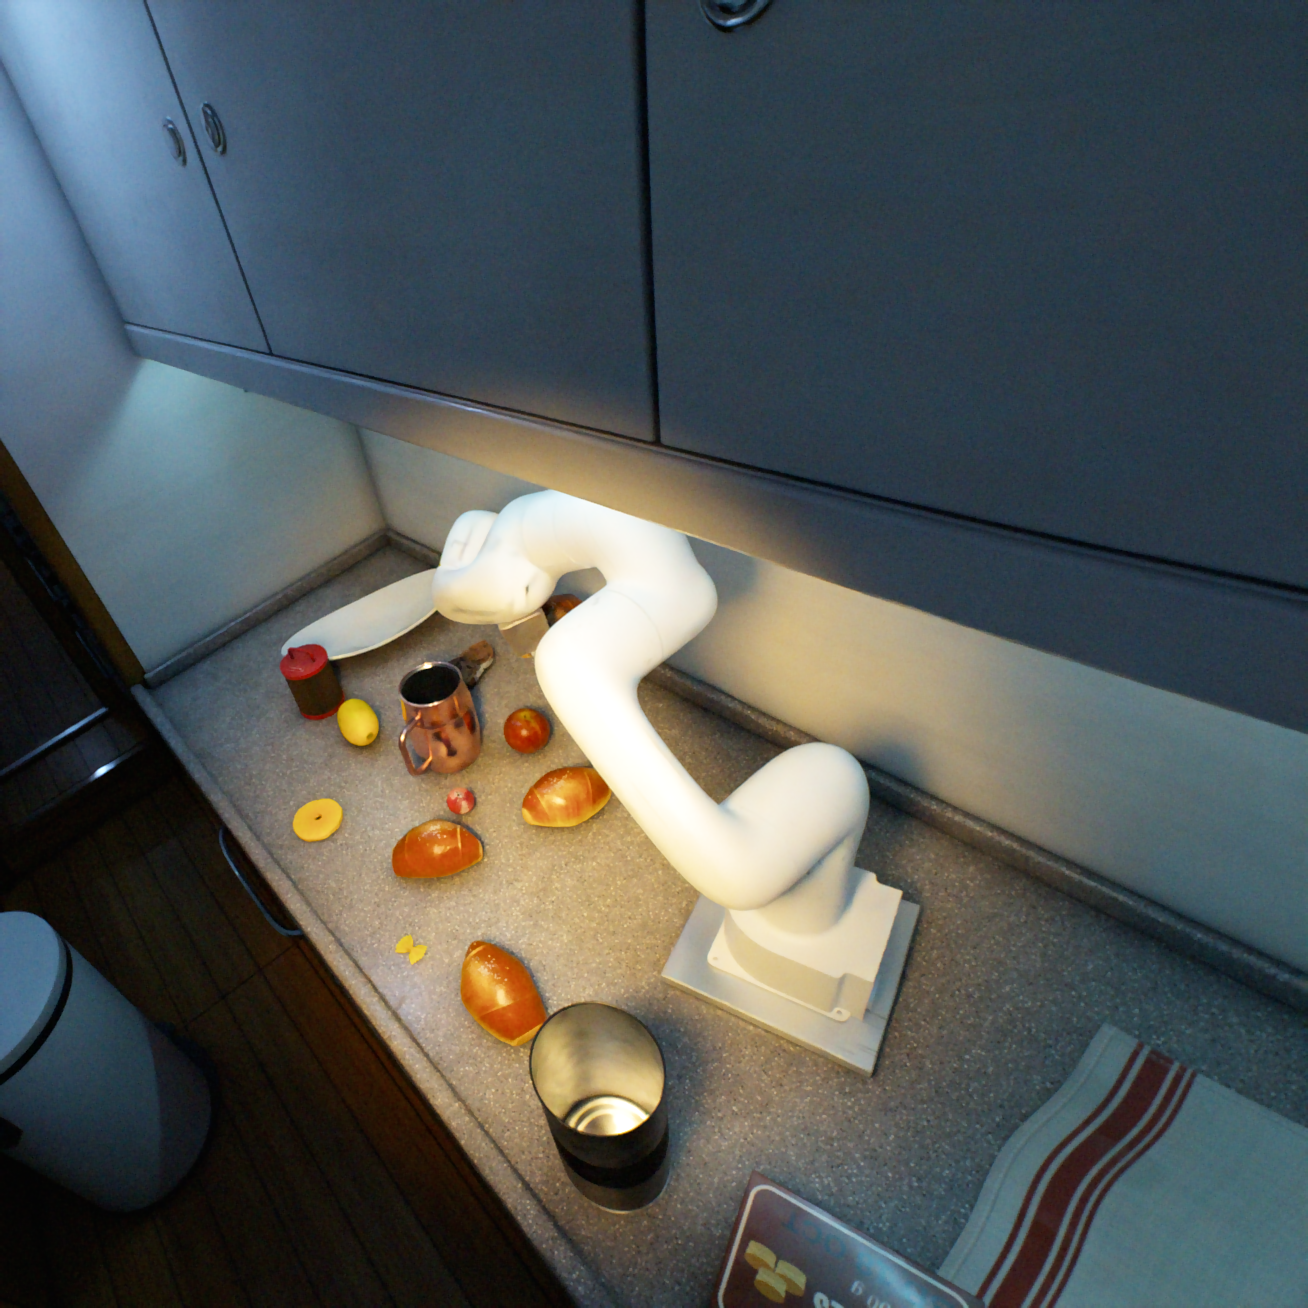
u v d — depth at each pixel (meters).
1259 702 0.272
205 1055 1.875
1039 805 0.740
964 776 0.790
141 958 2.158
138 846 2.495
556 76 0.359
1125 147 0.227
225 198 0.691
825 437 0.350
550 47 0.353
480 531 0.806
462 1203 1.496
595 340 0.430
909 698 0.792
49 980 1.323
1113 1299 0.554
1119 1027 0.667
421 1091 0.778
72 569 1.311
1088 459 0.274
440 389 0.584
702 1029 0.758
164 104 0.686
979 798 0.791
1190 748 0.608
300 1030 1.863
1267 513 0.246
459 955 0.893
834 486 0.365
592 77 0.345
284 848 1.091
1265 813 0.593
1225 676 0.275
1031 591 0.311
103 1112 1.433
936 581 0.341
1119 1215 0.584
